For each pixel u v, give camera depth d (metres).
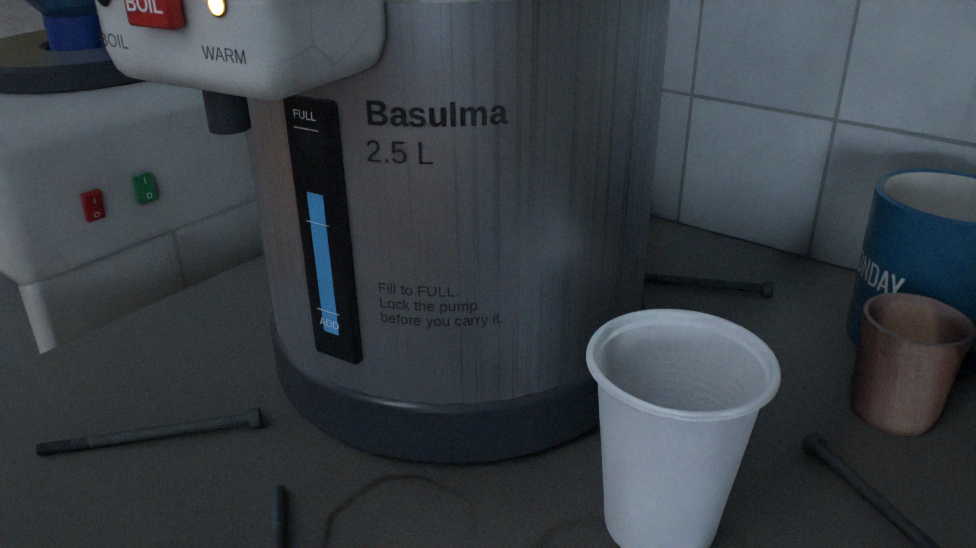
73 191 0.522
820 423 0.380
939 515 0.325
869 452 0.361
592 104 0.292
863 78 0.473
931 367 0.347
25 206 0.499
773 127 0.520
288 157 0.307
